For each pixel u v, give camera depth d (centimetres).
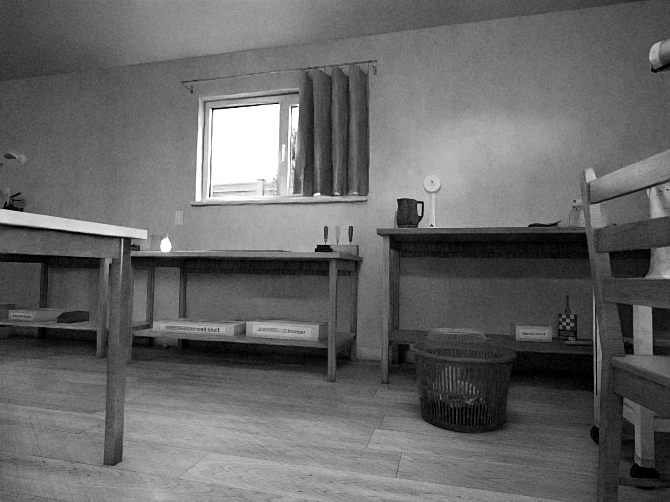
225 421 173.0
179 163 346.6
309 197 326.0
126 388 217.9
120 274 134.9
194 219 340.6
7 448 143.8
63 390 212.5
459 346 202.7
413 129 299.9
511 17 286.8
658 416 124.7
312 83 311.6
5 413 178.0
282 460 138.3
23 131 389.9
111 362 134.2
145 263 289.9
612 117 268.5
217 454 142.0
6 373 244.2
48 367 260.5
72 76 378.6
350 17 290.0
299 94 309.3
